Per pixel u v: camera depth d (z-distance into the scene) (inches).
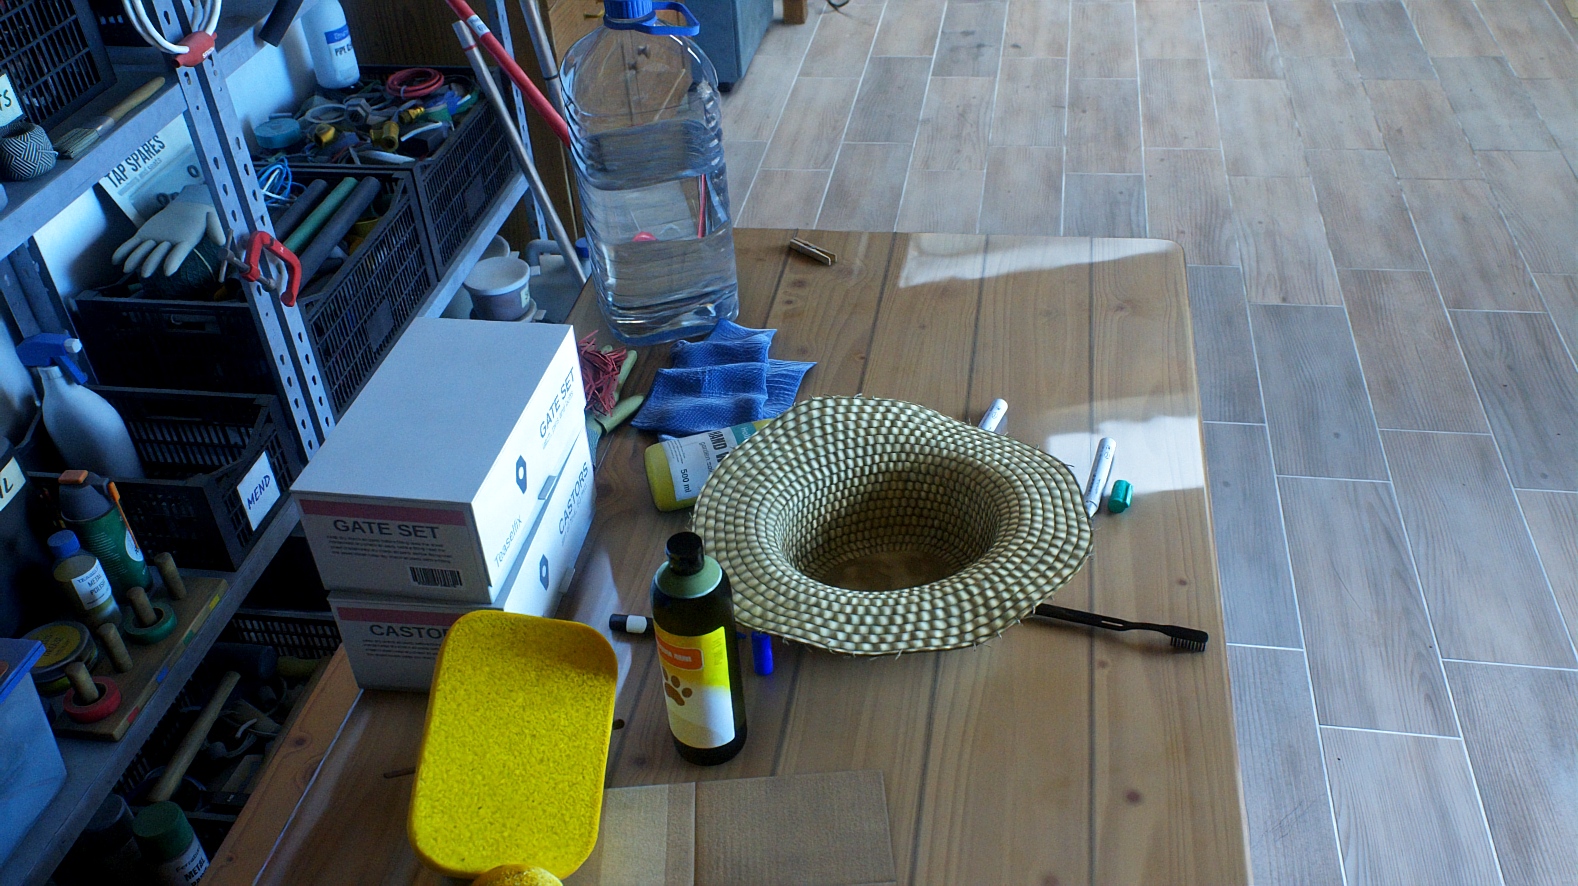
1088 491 53.56
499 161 111.24
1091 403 59.09
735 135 153.75
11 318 80.90
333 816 44.11
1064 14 176.05
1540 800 78.22
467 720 40.55
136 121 66.04
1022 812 42.60
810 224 136.46
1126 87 157.36
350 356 88.70
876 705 46.36
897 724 45.65
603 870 41.65
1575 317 115.54
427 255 98.78
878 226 135.30
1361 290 120.82
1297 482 101.00
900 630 43.90
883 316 65.58
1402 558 94.12
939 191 140.31
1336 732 82.72
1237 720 83.84
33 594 72.80
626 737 45.92
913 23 176.89
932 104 157.06
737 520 48.74
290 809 61.77
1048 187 139.52
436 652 46.73
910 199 139.33
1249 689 85.72
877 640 43.63
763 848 41.92
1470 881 74.41
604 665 42.21
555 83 95.91
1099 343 62.66
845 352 63.34
